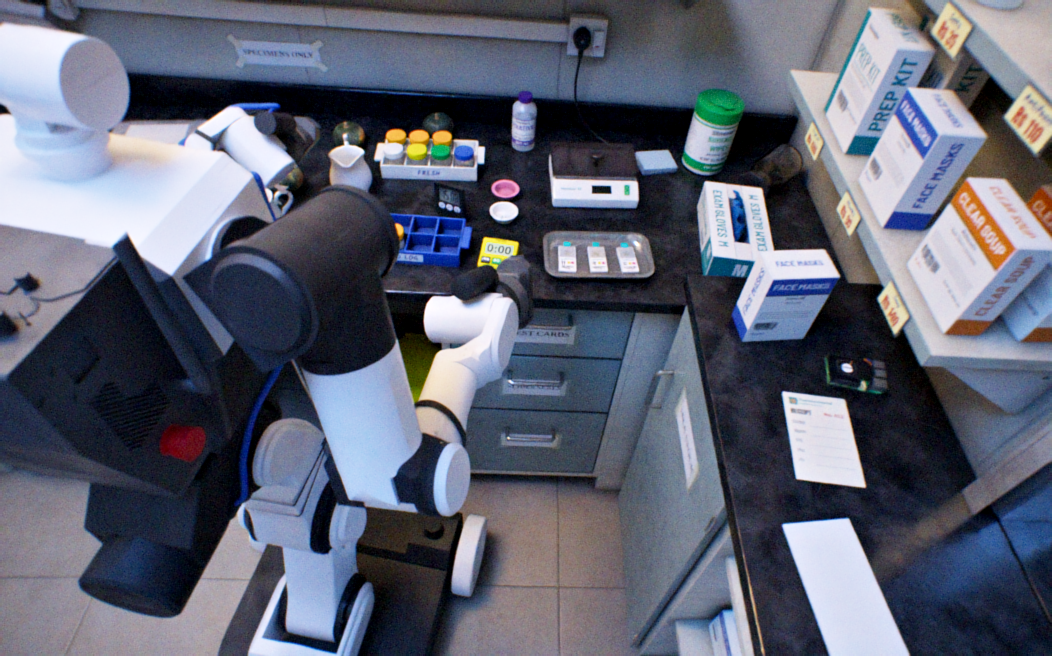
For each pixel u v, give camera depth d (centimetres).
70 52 45.2
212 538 74.2
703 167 148.2
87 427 47.4
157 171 54.3
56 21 47.6
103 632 155.6
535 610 165.9
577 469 180.2
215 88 150.2
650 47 144.9
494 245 125.7
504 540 177.4
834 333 108.3
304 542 108.7
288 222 49.5
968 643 77.0
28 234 48.1
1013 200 70.2
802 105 109.9
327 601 128.0
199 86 149.8
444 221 129.3
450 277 122.7
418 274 122.7
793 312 100.9
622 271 125.9
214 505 73.4
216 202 54.3
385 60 147.1
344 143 143.7
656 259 130.1
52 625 156.0
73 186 52.1
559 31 140.1
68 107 45.8
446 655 157.5
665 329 132.5
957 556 84.0
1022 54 64.4
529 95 142.4
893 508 87.8
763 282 97.0
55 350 43.3
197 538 71.0
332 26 141.0
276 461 82.5
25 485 177.9
